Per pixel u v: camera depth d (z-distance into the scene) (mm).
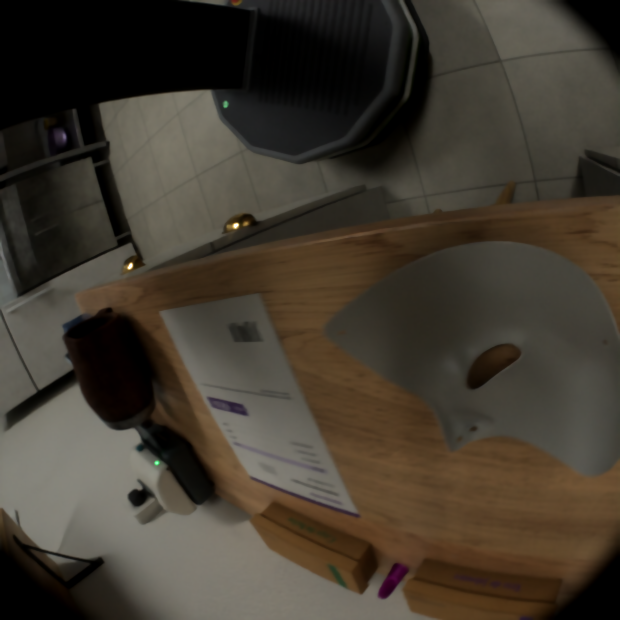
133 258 658
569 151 645
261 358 334
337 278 239
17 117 392
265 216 804
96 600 433
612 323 107
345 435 311
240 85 803
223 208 1482
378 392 262
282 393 339
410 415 253
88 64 455
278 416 364
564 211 135
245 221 654
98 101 523
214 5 589
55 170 1635
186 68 646
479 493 243
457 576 294
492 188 825
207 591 473
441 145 856
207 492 652
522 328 169
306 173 1159
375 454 299
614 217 118
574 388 156
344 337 201
